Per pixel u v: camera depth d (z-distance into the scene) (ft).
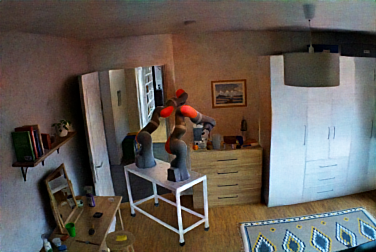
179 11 6.489
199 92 13.275
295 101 11.296
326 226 10.288
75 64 10.027
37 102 7.091
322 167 12.013
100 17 6.153
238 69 13.055
